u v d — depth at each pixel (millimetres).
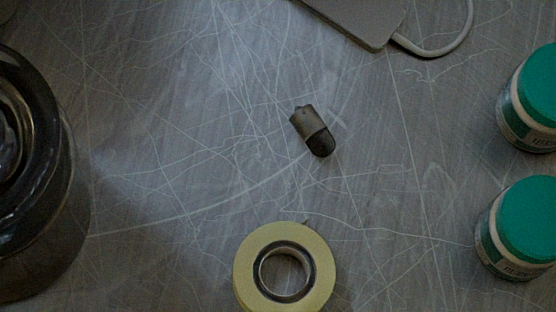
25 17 785
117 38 786
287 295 755
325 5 789
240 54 789
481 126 788
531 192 715
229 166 771
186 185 767
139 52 785
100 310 746
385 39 786
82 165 766
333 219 768
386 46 796
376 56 794
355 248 765
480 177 780
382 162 778
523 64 743
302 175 773
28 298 745
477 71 796
